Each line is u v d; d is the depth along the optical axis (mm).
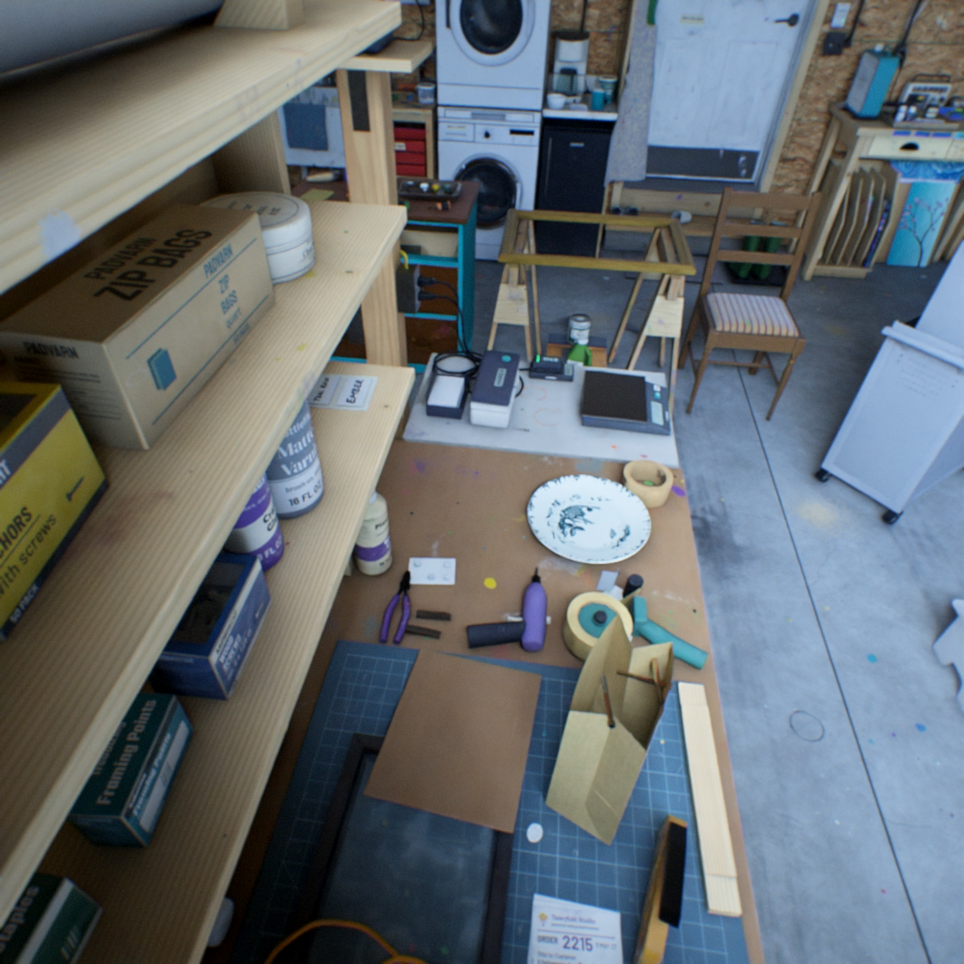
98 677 284
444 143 3905
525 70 3604
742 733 1920
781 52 4012
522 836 859
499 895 789
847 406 3184
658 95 4239
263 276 516
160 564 332
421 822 869
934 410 2268
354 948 765
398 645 1074
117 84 337
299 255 571
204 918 397
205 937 399
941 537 2536
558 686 1022
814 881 1638
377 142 1349
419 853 841
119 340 359
